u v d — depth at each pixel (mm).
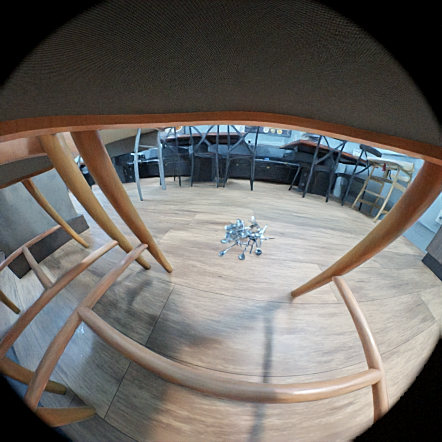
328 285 300
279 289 314
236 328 232
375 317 159
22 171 109
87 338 165
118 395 92
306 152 1533
